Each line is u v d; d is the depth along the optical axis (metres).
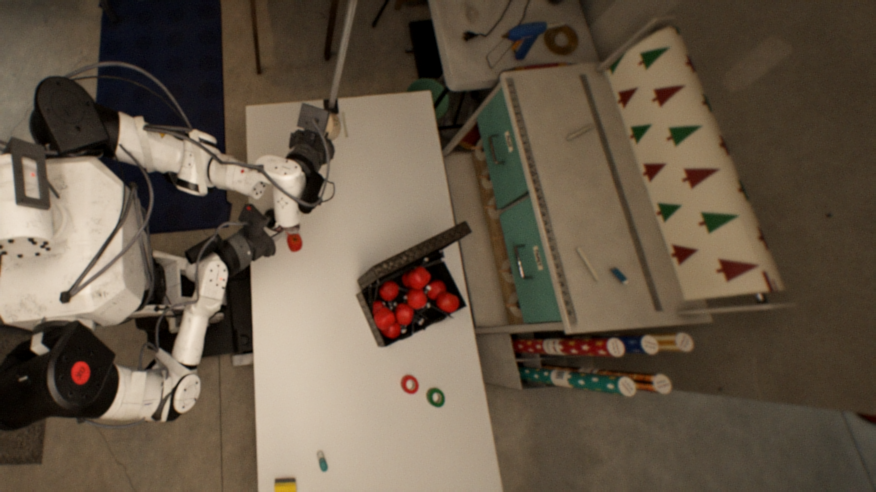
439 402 0.952
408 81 2.065
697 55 0.931
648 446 1.561
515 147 1.015
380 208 1.112
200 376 1.723
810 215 0.753
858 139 0.686
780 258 0.803
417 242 1.080
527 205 0.982
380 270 0.807
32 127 0.585
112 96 2.122
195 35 2.198
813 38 0.733
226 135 2.037
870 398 0.692
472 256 1.353
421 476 0.929
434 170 1.134
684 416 1.582
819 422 1.551
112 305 0.518
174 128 0.648
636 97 0.903
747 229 0.731
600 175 0.951
